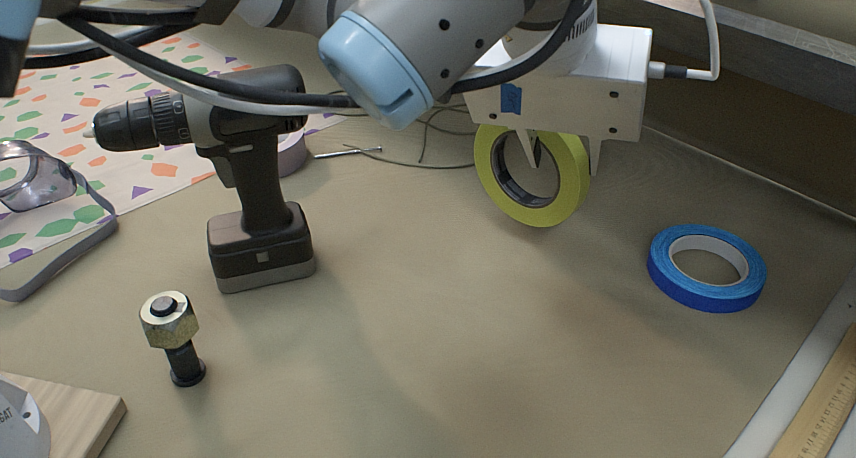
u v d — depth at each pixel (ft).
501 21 0.997
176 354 1.617
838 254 2.150
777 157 2.380
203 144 1.697
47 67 1.061
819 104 2.166
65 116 2.981
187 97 1.616
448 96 1.111
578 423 1.606
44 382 1.608
